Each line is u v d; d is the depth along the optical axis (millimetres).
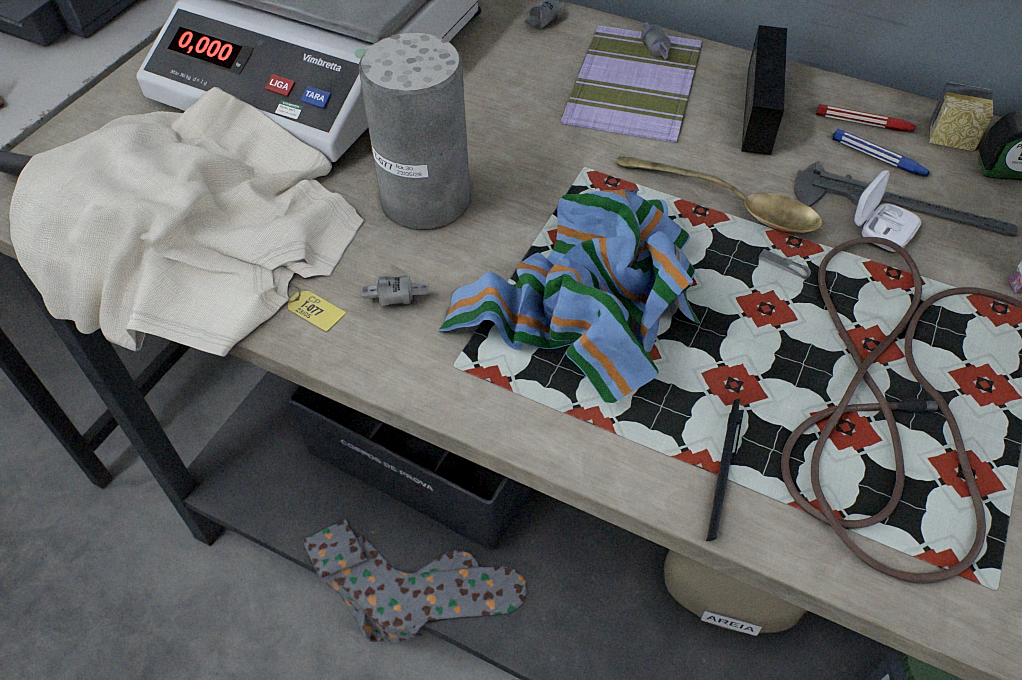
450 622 1389
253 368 1926
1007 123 954
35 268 924
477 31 1183
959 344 844
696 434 784
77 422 1842
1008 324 859
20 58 1375
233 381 1905
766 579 707
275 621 1574
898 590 693
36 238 908
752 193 980
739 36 1178
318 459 1575
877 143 1031
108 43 1399
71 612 1588
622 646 1363
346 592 1431
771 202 956
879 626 678
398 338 856
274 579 1624
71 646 1550
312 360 840
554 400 808
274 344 852
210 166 938
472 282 900
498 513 1387
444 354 843
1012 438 778
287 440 1601
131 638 1558
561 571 1440
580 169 1007
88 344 1185
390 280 866
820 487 739
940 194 976
